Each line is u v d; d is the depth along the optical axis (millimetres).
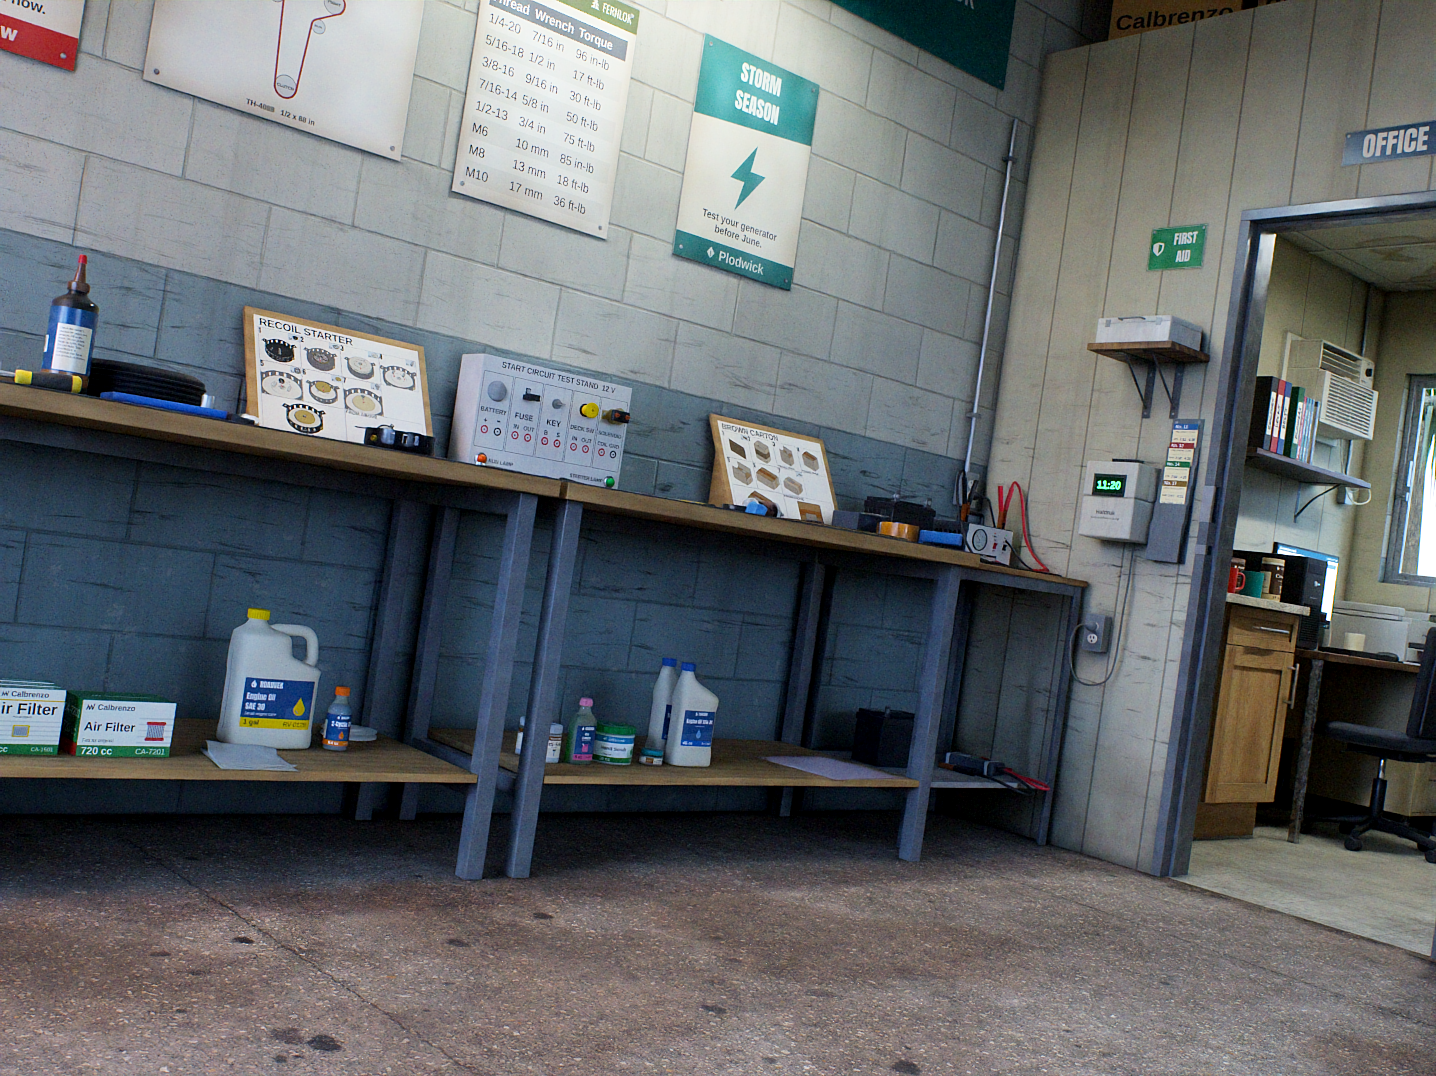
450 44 3460
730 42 4020
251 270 3189
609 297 3822
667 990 2419
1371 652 6118
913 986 2660
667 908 2979
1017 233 4897
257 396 3088
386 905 2690
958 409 4770
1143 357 4353
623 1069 2022
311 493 3323
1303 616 5368
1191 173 4404
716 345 4074
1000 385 4892
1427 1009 3039
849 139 4348
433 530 3536
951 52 4604
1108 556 4466
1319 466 6382
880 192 4452
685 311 3992
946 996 2625
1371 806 5514
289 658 2918
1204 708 4269
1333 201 4023
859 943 2919
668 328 3958
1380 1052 2657
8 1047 1782
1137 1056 2425
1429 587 6395
